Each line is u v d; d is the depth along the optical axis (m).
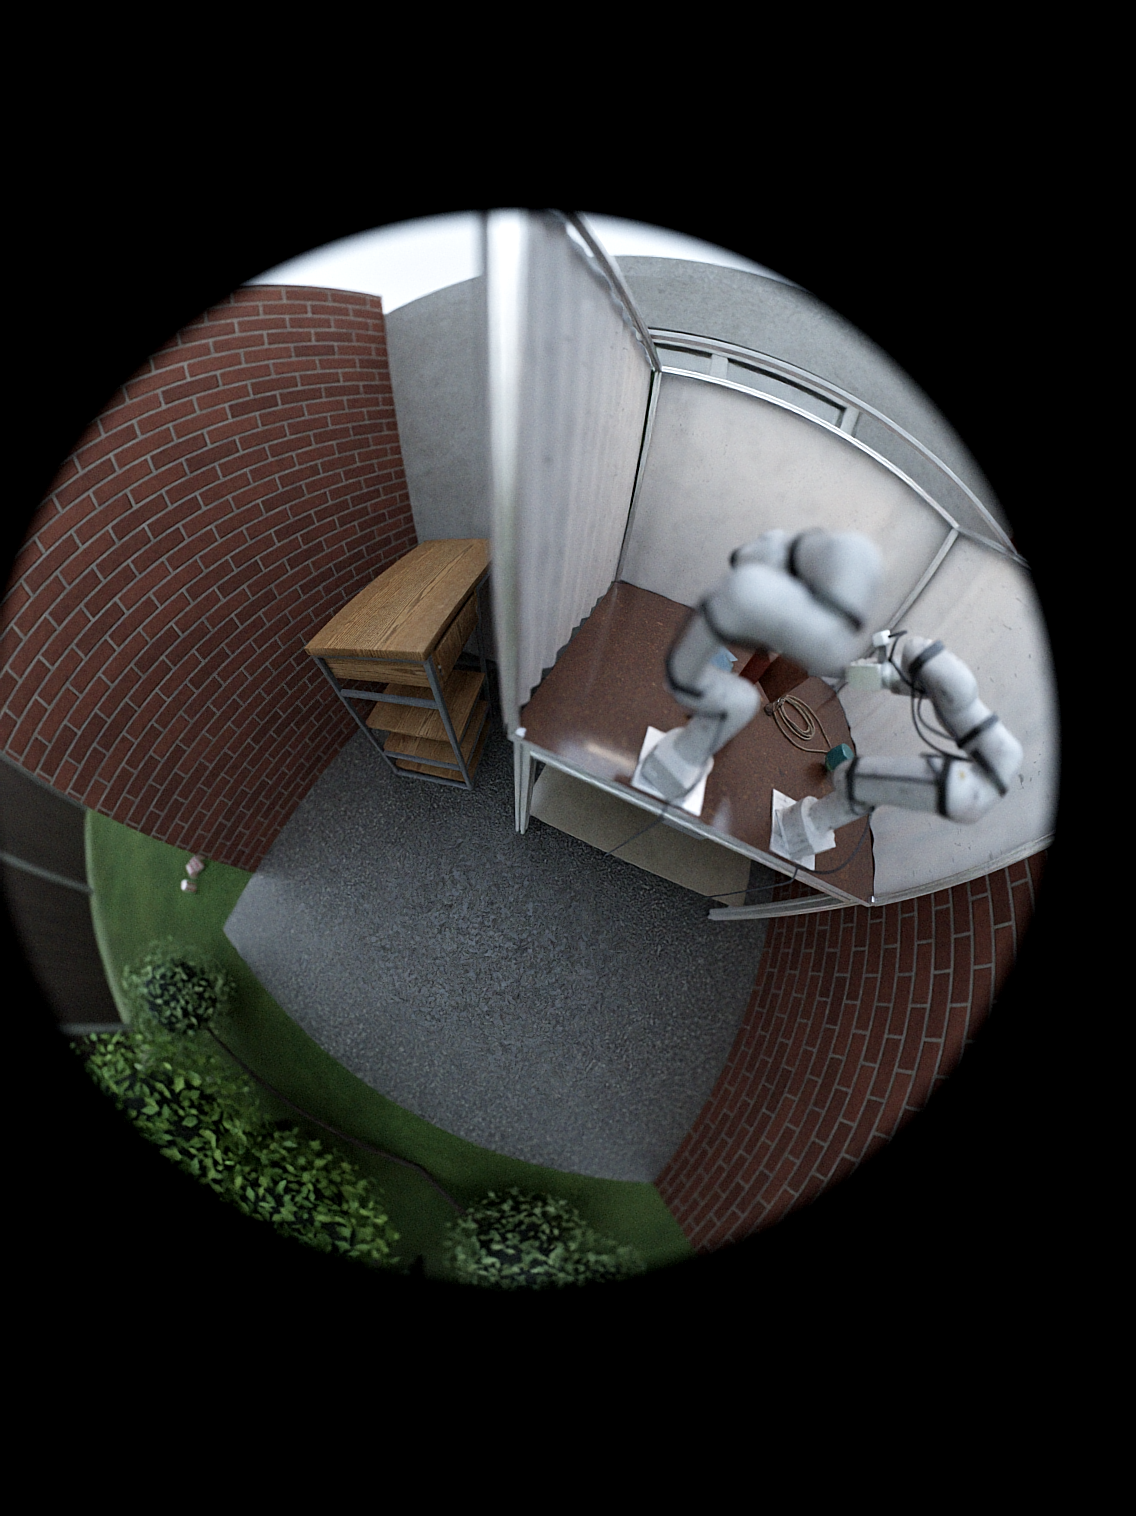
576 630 1.575
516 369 0.117
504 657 0.457
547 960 1.083
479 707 1.543
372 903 1.198
